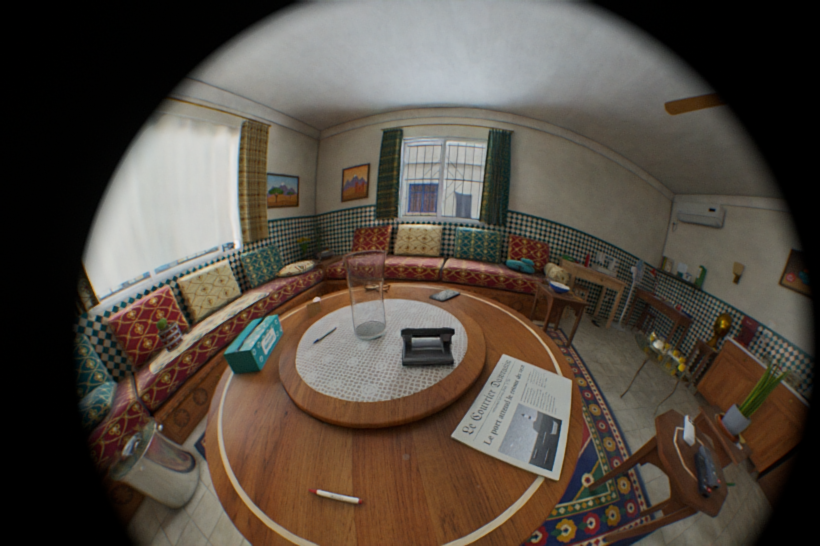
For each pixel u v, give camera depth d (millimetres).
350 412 307
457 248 2219
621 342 1898
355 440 291
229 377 329
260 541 91
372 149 1624
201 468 338
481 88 776
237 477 152
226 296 979
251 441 221
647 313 1946
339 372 386
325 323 559
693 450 222
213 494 286
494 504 215
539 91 631
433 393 366
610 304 2447
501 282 1924
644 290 2043
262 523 115
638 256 1881
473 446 299
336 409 306
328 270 2009
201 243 629
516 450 290
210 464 138
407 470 259
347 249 2499
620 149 942
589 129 902
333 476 225
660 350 805
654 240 1628
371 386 365
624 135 676
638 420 882
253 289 1349
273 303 1307
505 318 735
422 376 402
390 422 305
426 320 608
